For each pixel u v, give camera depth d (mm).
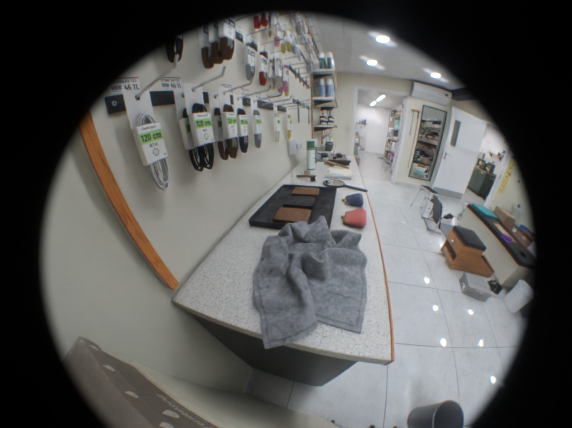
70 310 124
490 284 1096
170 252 297
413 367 841
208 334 478
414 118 2302
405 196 2875
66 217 113
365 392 793
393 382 802
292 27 472
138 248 228
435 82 1463
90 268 158
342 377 882
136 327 243
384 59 1295
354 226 484
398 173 3245
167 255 291
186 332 383
